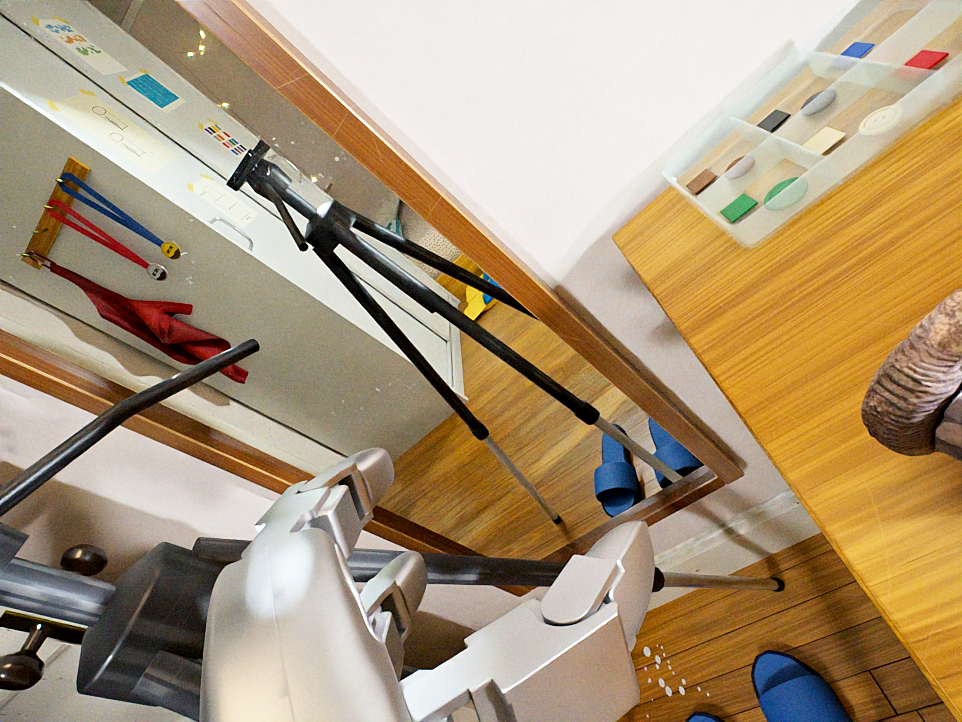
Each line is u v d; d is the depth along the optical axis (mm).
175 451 628
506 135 420
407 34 370
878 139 280
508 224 471
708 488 725
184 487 673
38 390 517
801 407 245
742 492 785
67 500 671
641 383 579
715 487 725
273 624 106
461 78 391
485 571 429
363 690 95
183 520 718
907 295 237
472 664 114
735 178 354
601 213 471
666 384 621
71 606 252
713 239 358
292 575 120
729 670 844
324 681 95
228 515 719
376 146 392
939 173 258
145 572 266
